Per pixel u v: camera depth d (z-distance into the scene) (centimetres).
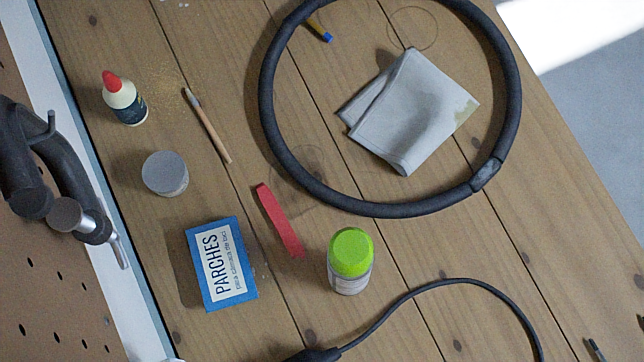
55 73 98.1
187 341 92.4
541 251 95.0
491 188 97.6
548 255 94.9
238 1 106.5
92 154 98.3
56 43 104.9
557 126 100.1
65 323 46.3
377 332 92.3
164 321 95.6
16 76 63.2
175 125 101.0
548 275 94.1
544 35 203.6
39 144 47.1
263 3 106.4
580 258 94.7
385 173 98.5
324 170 98.7
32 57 87.9
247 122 100.9
